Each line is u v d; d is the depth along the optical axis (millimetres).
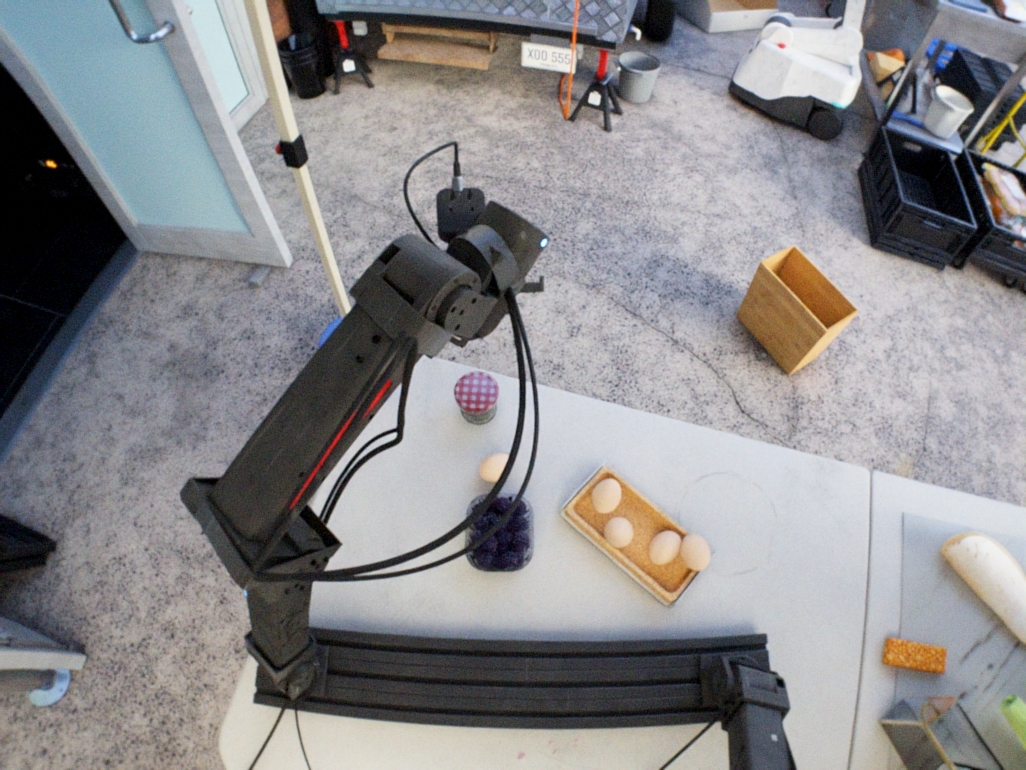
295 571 393
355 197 2243
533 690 674
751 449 903
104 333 1867
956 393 1829
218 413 1713
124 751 1162
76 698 1216
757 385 1824
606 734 678
